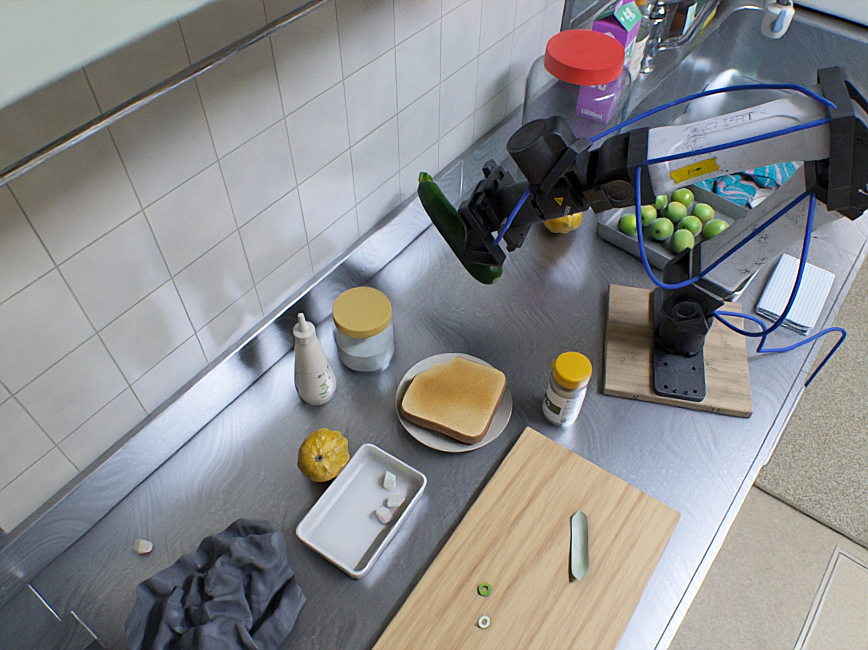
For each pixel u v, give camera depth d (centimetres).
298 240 90.1
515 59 113.9
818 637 153.8
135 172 63.8
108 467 79.5
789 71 171.3
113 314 70.3
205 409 89.7
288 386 95.6
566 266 110.2
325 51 76.3
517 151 76.4
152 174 65.5
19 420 67.0
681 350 94.7
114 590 77.8
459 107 106.8
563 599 75.3
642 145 74.1
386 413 92.8
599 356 98.8
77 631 74.3
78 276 64.3
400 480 86.2
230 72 67.0
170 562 79.9
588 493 83.3
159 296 74.4
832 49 162.1
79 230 61.9
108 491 81.7
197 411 88.5
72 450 75.1
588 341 100.6
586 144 77.6
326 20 74.0
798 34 164.8
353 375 96.8
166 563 79.8
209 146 69.6
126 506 84.3
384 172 98.7
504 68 112.3
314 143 82.8
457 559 78.2
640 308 102.5
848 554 165.8
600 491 83.4
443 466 87.8
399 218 106.3
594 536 79.8
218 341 86.9
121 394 77.2
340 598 77.3
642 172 72.8
